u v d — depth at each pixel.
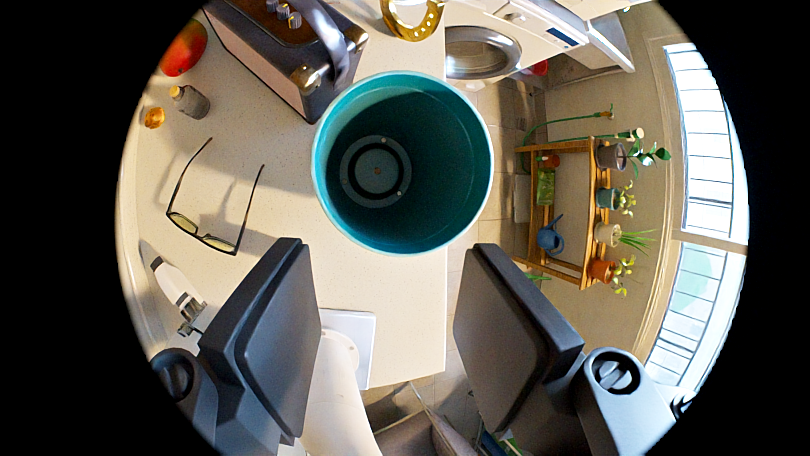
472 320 0.056
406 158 0.391
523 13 0.556
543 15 0.545
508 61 0.869
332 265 0.369
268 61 0.169
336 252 0.369
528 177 1.653
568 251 1.484
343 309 0.384
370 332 0.388
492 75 1.025
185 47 0.155
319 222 0.354
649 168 0.913
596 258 1.164
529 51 0.814
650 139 0.876
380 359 0.422
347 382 0.269
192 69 0.215
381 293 0.407
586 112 1.230
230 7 0.123
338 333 0.357
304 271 0.053
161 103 0.197
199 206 0.268
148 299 0.208
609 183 1.144
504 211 1.607
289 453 0.655
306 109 0.248
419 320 0.442
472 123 0.259
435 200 0.338
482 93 1.432
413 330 0.440
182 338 0.225
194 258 0.270
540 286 1.721
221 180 0.281
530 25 0.619
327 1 0.286
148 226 0.219
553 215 1.571
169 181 0.235
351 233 0.225
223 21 0.127
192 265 0.269
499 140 1.523
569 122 1.368
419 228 0.307
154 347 0.190
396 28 0.333
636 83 0.863
